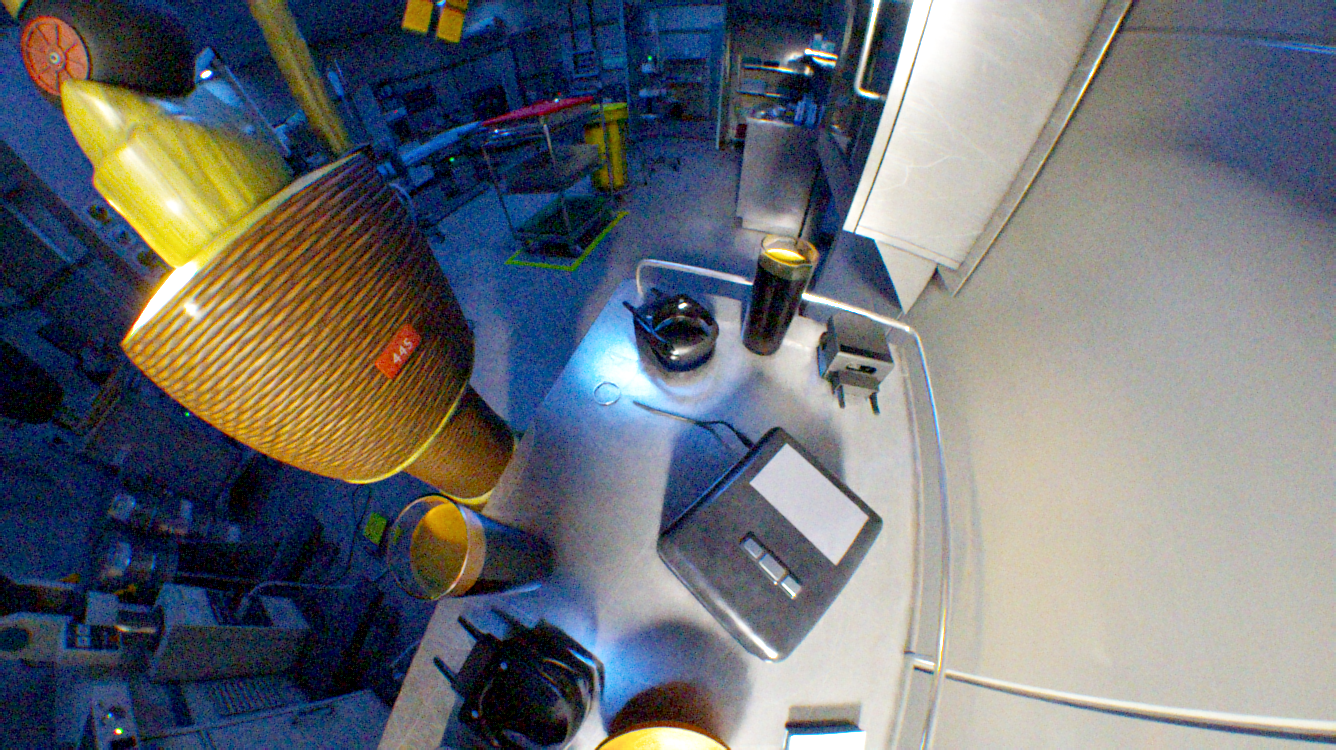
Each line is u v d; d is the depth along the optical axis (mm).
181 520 479
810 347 378
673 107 5193
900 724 141
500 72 3661
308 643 541
